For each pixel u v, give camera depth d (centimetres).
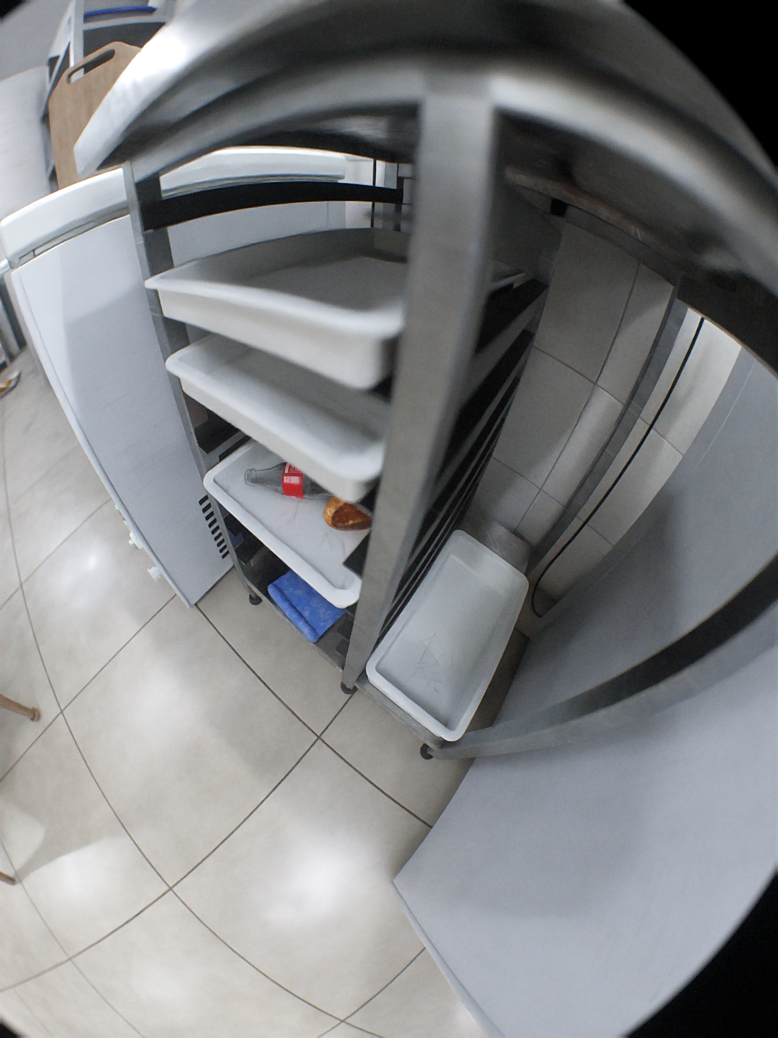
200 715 64.8
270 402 31.8
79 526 96.1
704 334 20.3
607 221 23.5
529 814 26.1
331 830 50.7
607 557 46.7
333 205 47.1
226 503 42.8
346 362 16.2
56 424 136.8
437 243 9.6
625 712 13.8
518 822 26.9
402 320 13.9
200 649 74.2
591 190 17.9
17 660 65.6
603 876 9.3
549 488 64.1
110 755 56.1
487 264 10.2
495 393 29.9
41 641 70.6
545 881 14.8
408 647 59.7
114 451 42.1
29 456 122.5
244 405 25.1
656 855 6.1
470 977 9.8
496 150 5.9
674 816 7.0
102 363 33.9
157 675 69.5
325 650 60.1
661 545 28.5
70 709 60.9
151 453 48.2
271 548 38.7
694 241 8.7
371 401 31.8
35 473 114.2
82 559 88.2
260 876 43.8
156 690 67.3
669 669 10.5
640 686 12.8
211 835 48.6
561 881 13.1
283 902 40.3
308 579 36.4
